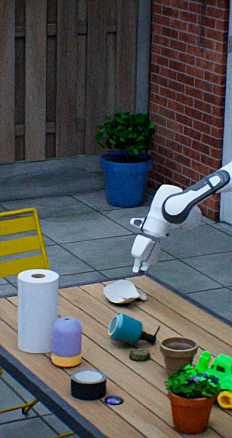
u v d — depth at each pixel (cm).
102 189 847.2
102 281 455.4
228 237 753.5
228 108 762.7
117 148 802.0
